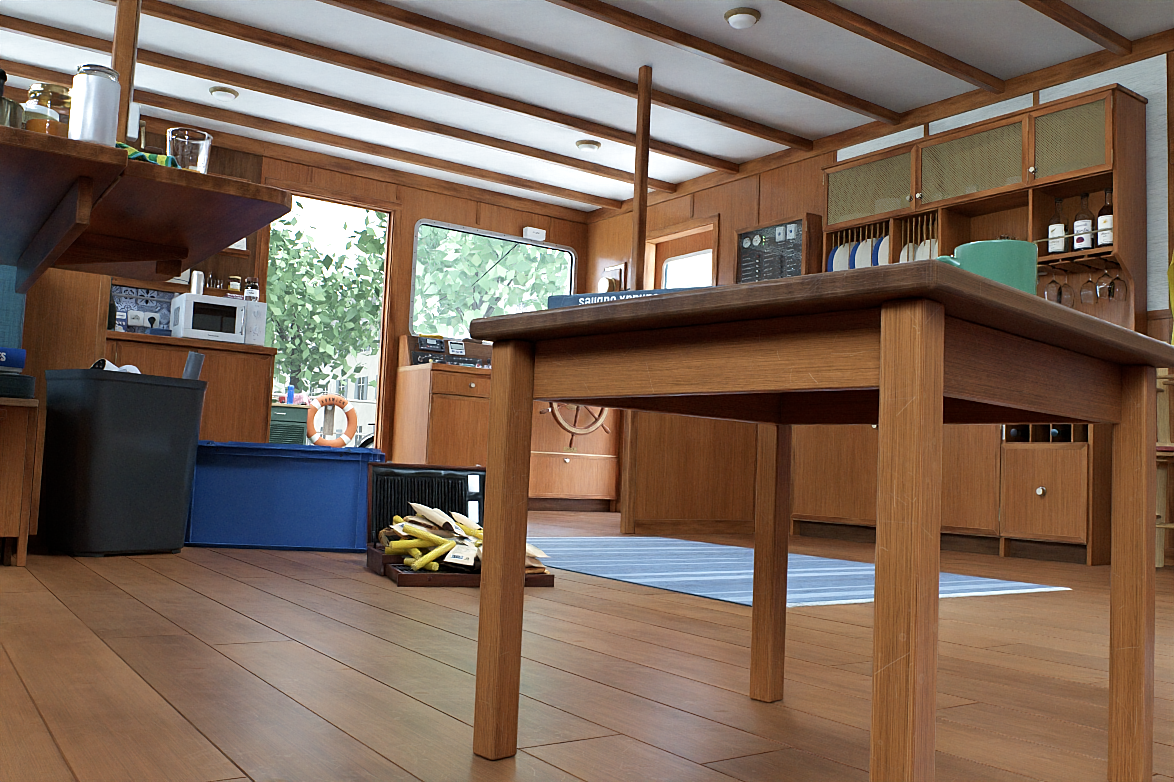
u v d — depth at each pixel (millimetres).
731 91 5172
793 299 749
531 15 4396
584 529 4944
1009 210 4778
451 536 2646
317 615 1864
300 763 954
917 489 684
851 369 756
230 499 3121
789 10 4239
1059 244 4376
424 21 4437
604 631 1828
